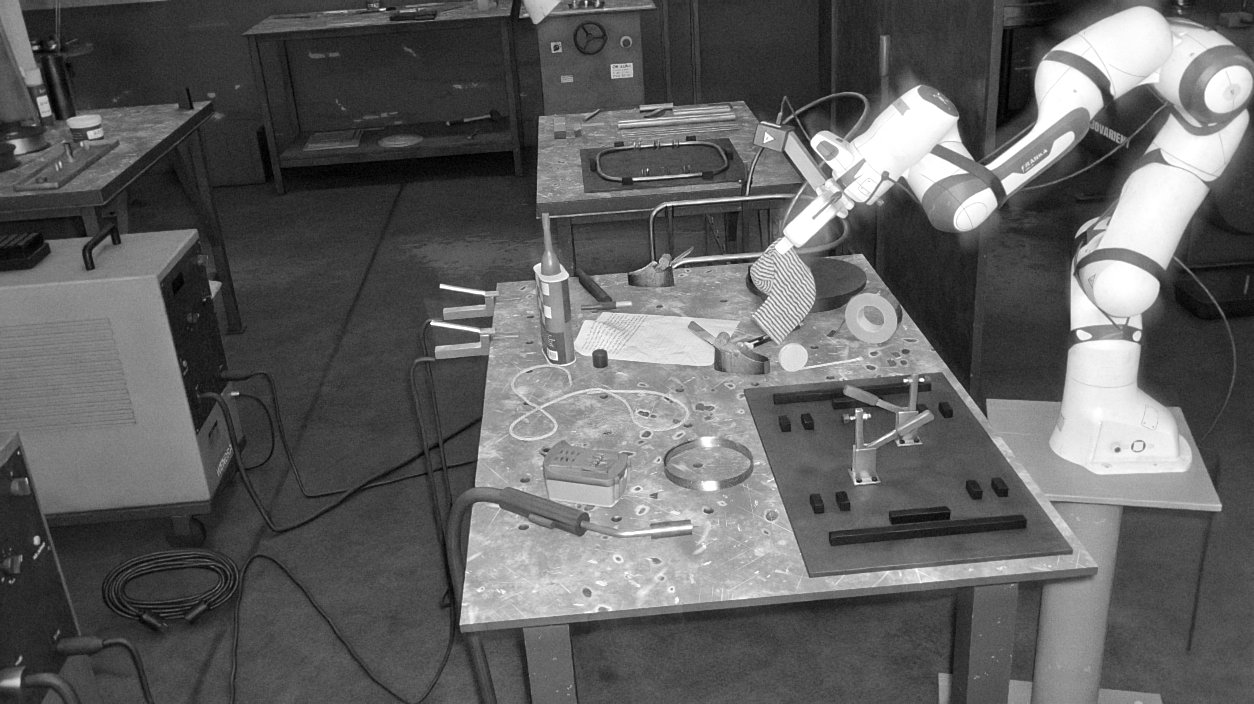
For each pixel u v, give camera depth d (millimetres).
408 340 4466
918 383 1914
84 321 2907
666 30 6525
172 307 2967
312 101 6964
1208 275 4574
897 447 1753
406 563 3081
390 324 4626
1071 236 5079
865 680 2556
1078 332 1910
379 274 5175
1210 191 1783
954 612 2753
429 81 6963
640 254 5207
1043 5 6417
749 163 3480
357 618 2874
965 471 1678
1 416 2998
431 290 4950
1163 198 1764
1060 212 5384
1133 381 1915
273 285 5128
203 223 4383
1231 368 3826
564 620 1443
